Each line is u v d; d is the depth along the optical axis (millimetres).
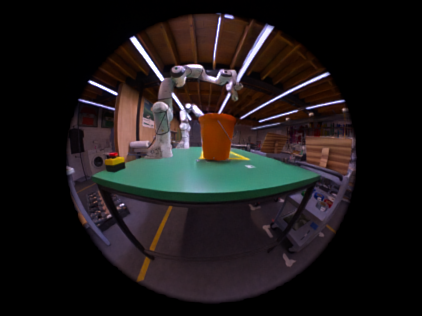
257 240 564
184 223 798
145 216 764
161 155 520
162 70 1076
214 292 165
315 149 376
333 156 239
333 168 247
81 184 678
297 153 2005
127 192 181
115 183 161
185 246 527
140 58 670
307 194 282
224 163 452
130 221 612
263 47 552
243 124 6282
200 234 678
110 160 206
